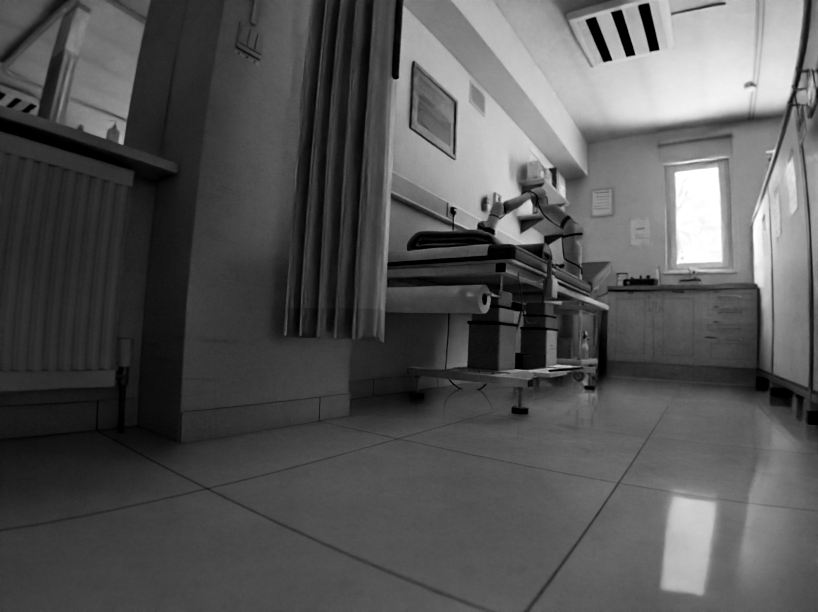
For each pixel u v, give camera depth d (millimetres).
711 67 3147
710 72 3213
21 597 381
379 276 1115
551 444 1286
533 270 1746
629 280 4046
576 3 2671
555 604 478
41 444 934
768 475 959
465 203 2907
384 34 1153
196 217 1126
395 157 2271
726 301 3493
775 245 2521
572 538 657
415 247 1895
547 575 545
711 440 1360
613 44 2942
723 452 1198
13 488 663
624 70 3348
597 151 4676
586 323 4228
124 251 1102
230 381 1210
